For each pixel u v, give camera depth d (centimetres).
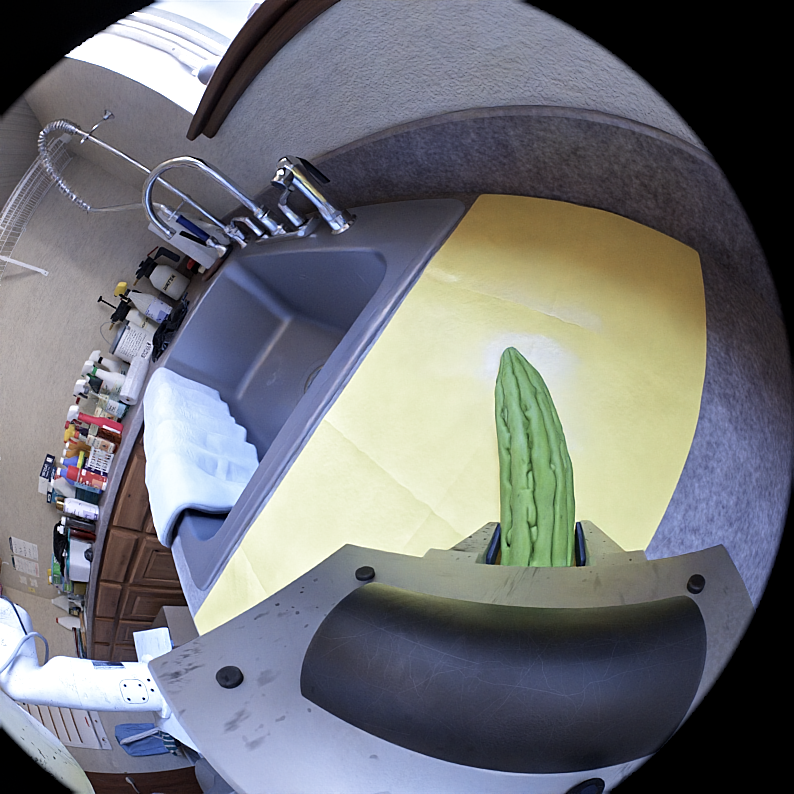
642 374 9.4
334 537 18.8
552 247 15.0
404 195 29.7
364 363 23.0
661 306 8.6
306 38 8.4
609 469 9.9
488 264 18.3
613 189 9.3
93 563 89.6
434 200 25.1
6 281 52.2
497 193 20.2
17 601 84.8
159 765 55.7
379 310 23.7
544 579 5.1
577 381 12.2
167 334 82.4
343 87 15.9
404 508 16.5
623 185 8.1
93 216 72.2
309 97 18.8
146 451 47.7
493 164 16.9
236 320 83.9
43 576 114.3
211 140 33.8
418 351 20.0
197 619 25.2
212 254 78.5
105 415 100.8
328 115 21.6
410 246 24.6
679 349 7.5
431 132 17.1
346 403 22.6
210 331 80.6
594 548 6.5
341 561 8.8
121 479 90.0
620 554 5.0
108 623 106.6
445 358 18.3
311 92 17.8
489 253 18.6
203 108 20.3
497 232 18.8
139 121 26.6
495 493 13.6
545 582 5.0
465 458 15.4
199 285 90.0
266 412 82.5
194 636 115.5
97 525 93.5
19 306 64.5
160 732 77.7
